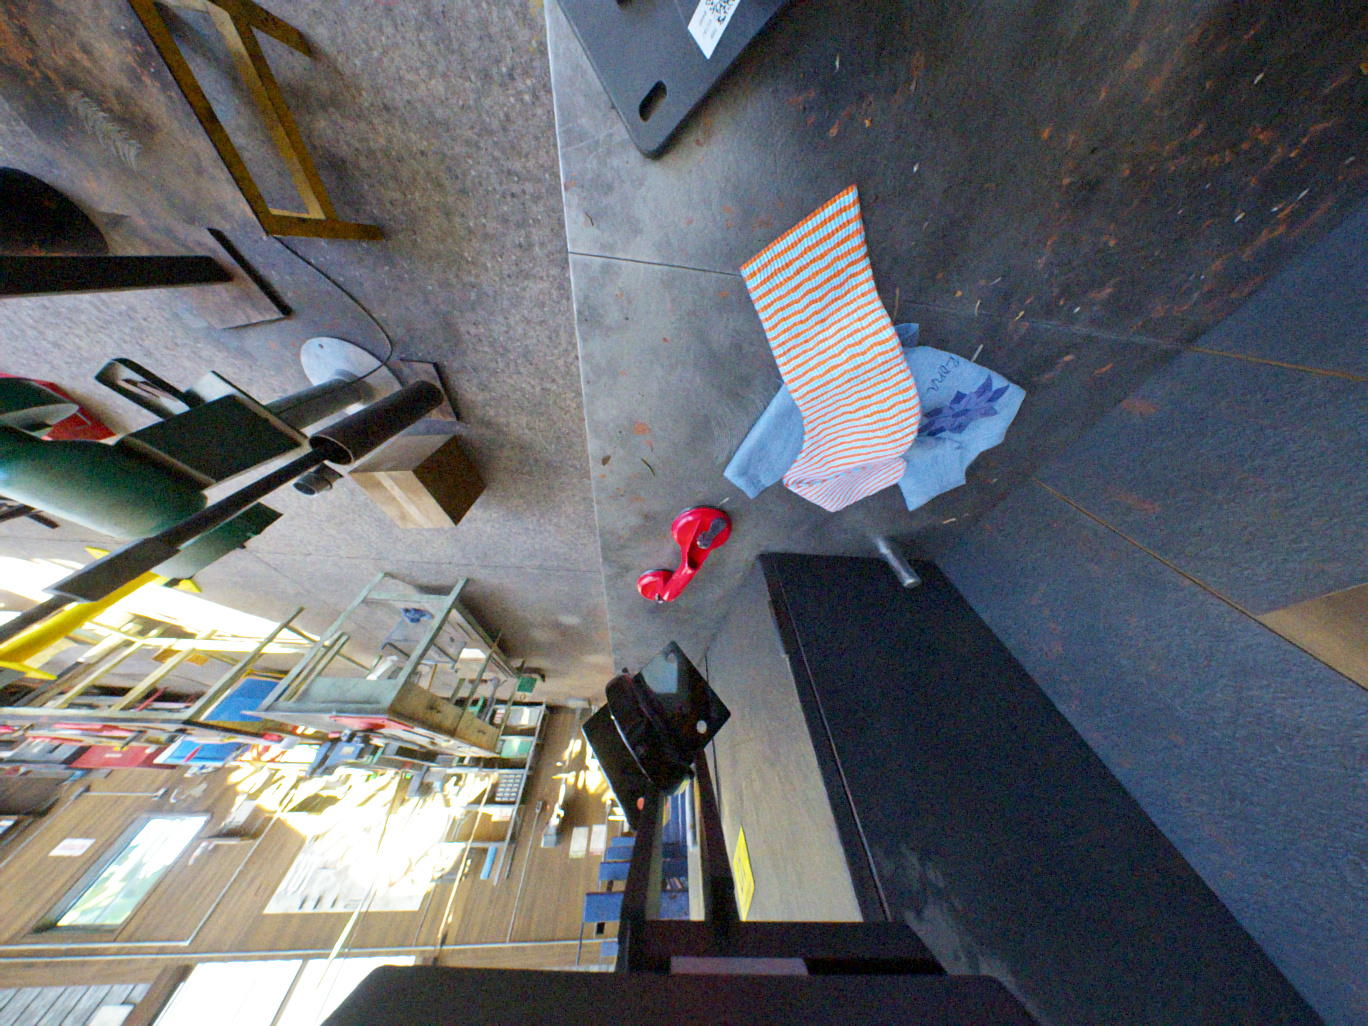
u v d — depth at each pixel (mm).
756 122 142
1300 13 121
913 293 192
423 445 1241
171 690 4316
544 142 733
